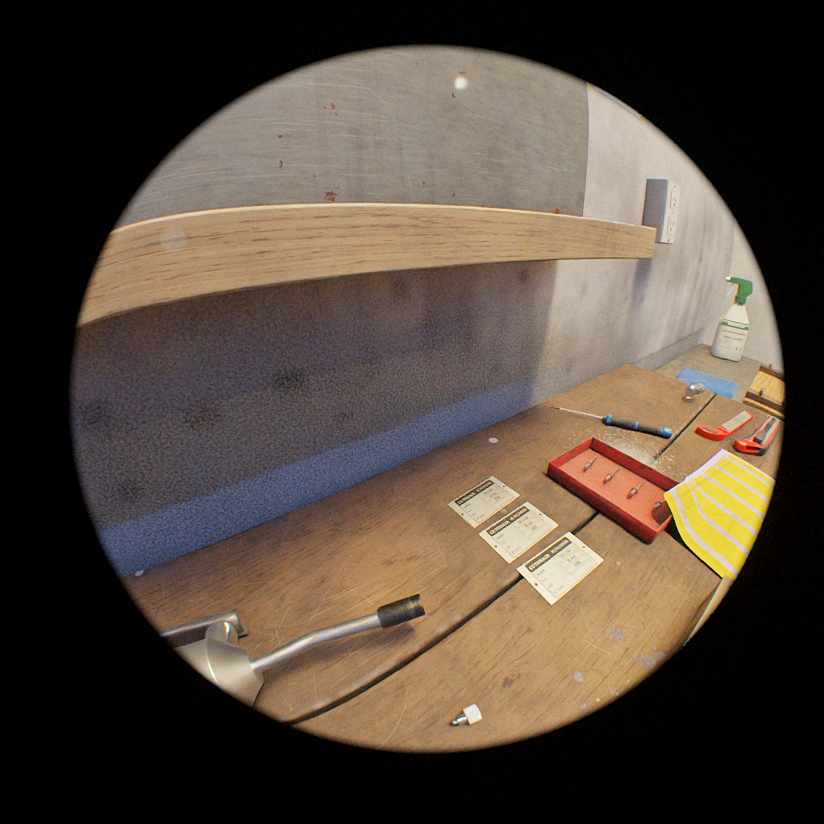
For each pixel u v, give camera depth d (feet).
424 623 0.726
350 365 1.037
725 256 3.202
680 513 0.903
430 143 0.800
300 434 1.028
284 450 1.017
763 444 1.174
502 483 1.161
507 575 0.835
